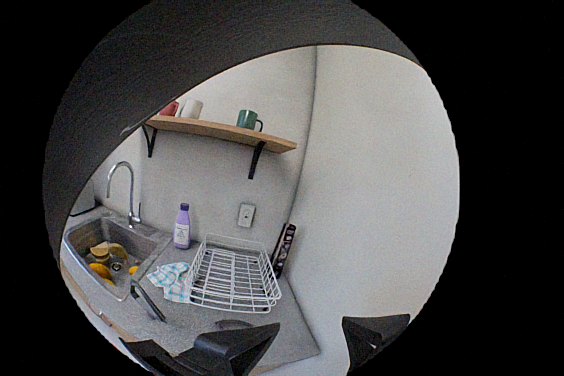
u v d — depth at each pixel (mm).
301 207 644
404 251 134
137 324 152
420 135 118
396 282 120
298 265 524
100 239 476
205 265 551
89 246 361
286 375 159
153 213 685
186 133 653
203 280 431
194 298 341
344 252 312
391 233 184
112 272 374
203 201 704
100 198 628
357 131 341
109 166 615
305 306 369
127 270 454
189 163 674
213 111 651
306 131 705
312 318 303
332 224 401
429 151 98
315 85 663
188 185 687
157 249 529
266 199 731
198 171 683
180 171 674
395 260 149
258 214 737
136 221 593
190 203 699
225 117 661
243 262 616
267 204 735
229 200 715
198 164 679
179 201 692
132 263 521
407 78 96
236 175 703
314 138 634
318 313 293
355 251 274
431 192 95
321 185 517
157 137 637
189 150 666
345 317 61
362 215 287
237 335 52
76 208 344
